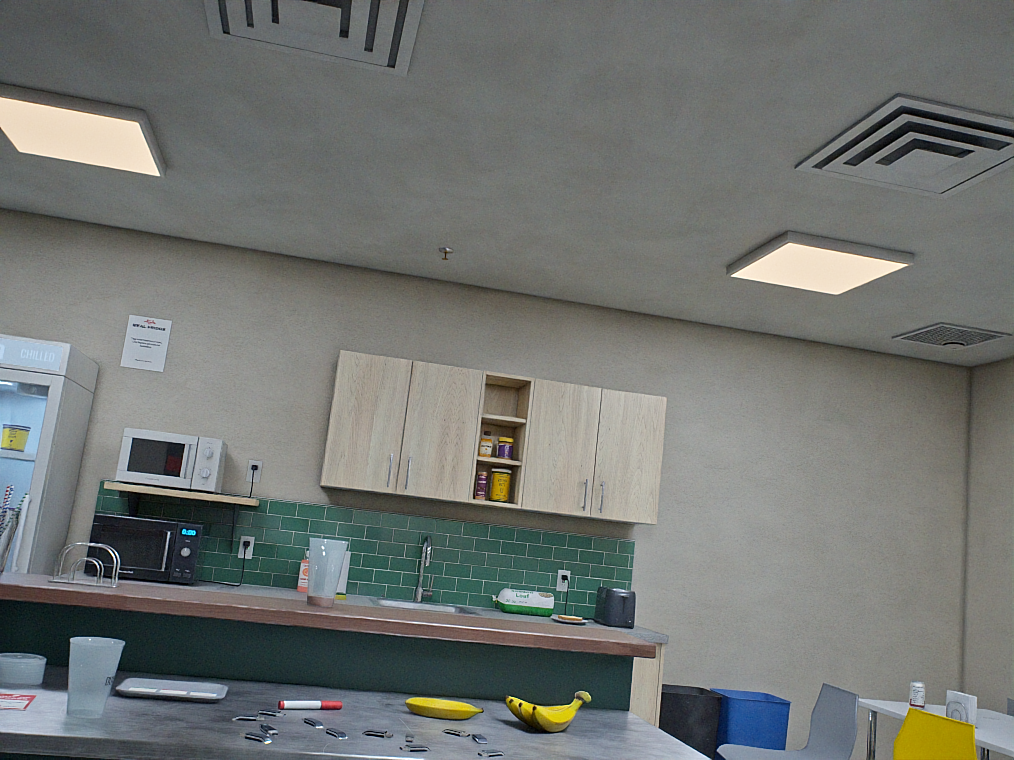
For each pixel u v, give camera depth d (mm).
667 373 5620
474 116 3254
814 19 2463
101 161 3962
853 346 5868
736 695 5366
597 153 3444
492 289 5467
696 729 4994
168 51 3034
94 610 2169
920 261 4202
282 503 5041
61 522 4644
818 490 5716
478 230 4457
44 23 2942
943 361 5994
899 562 5760
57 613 2152
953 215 3646
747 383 5719
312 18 2648
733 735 5035
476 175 3783
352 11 2627
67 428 4498
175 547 4487
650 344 5624
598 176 3654
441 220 4374
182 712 1797
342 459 4823
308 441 5126
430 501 5217
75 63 3192
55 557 4627
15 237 4961
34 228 4987
